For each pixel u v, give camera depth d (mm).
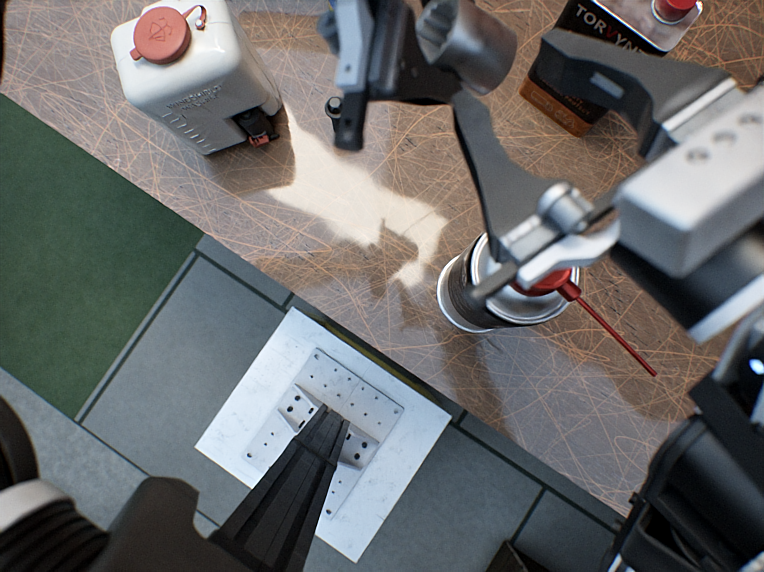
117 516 233
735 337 187
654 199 137
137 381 1344
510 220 203
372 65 195
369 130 615
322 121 617
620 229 156
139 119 618
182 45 431
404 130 615
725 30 630
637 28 427
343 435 727
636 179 143
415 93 218
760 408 179
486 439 1323
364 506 852
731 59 625
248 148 613
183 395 1340
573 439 571
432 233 600
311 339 886
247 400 874
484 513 1301
